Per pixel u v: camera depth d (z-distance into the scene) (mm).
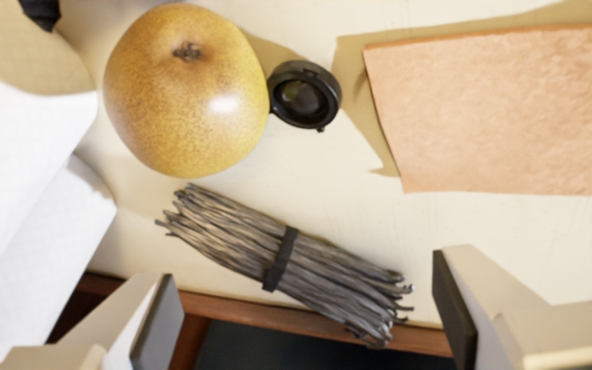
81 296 698
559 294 338
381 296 348
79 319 695
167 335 97
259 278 356
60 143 284
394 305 348
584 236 283
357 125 268
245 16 232
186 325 967
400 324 448
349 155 288
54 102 270
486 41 202
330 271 345
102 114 325
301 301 370
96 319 86
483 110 228
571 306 66
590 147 220
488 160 250
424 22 208
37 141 262
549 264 315
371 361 893
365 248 362
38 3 220
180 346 949
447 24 205
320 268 345
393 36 218
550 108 214
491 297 78
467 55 210
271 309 488
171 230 345
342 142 282
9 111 244
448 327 91
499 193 264
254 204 358
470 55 209
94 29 265
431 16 204
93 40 272
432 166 268
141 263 508
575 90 202
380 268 373
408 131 249
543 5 184
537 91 210
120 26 258
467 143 245
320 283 345
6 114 242
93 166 382
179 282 517
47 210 350
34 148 261
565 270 315
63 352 69
